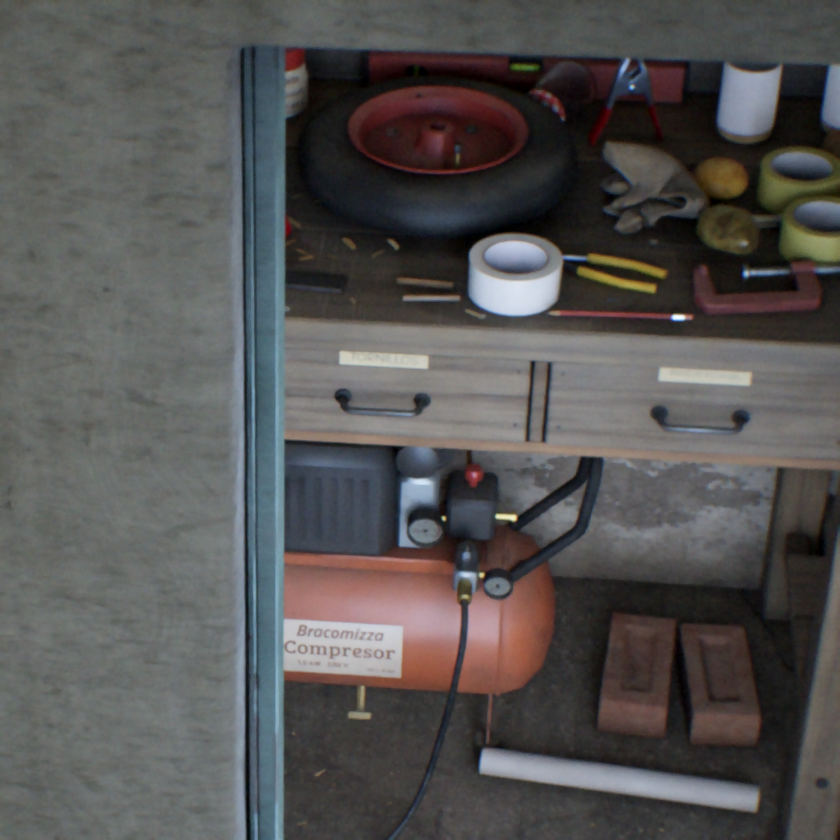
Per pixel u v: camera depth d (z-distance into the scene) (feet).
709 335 9.725
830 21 3.475
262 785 4.699
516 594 11.524
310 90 11.438
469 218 10.152
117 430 4.054
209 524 4.150
